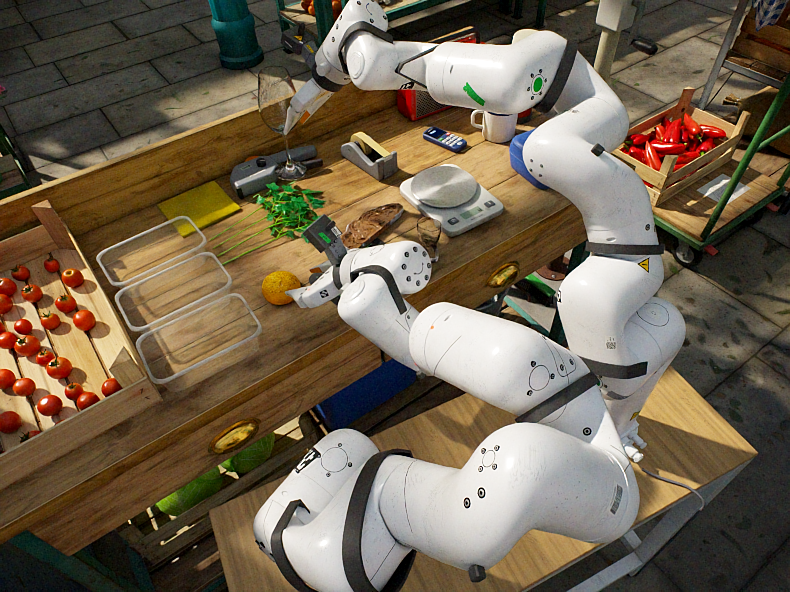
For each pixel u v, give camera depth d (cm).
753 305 210.1
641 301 72.1
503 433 44.6
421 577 85.6
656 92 313.9
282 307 104.5
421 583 85.1
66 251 116.7
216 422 95.6
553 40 73.4
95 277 103.2
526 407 52.8
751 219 234.6
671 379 107.0
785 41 215.5
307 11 343.1
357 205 123.5
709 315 207.8
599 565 152.4
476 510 42.8
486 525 42.2
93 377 95.1
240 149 131.0
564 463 43.1
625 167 67.5
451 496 46.2
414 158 134.3
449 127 142.7
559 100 78.7
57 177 283.5
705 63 333.3
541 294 203.5
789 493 163.2
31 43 391.4
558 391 52.9
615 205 68.7
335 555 52.1
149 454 88.5
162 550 136.8
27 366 97.3
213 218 121.7
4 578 99.5
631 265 71.2
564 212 121.6
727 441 98.2
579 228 133.3
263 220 121.4
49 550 92.9
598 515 45.7
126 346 99.3
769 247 229.9
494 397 52.1
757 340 199.5
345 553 51.7
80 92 341.6
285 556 56.7
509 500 41.2
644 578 149.9
